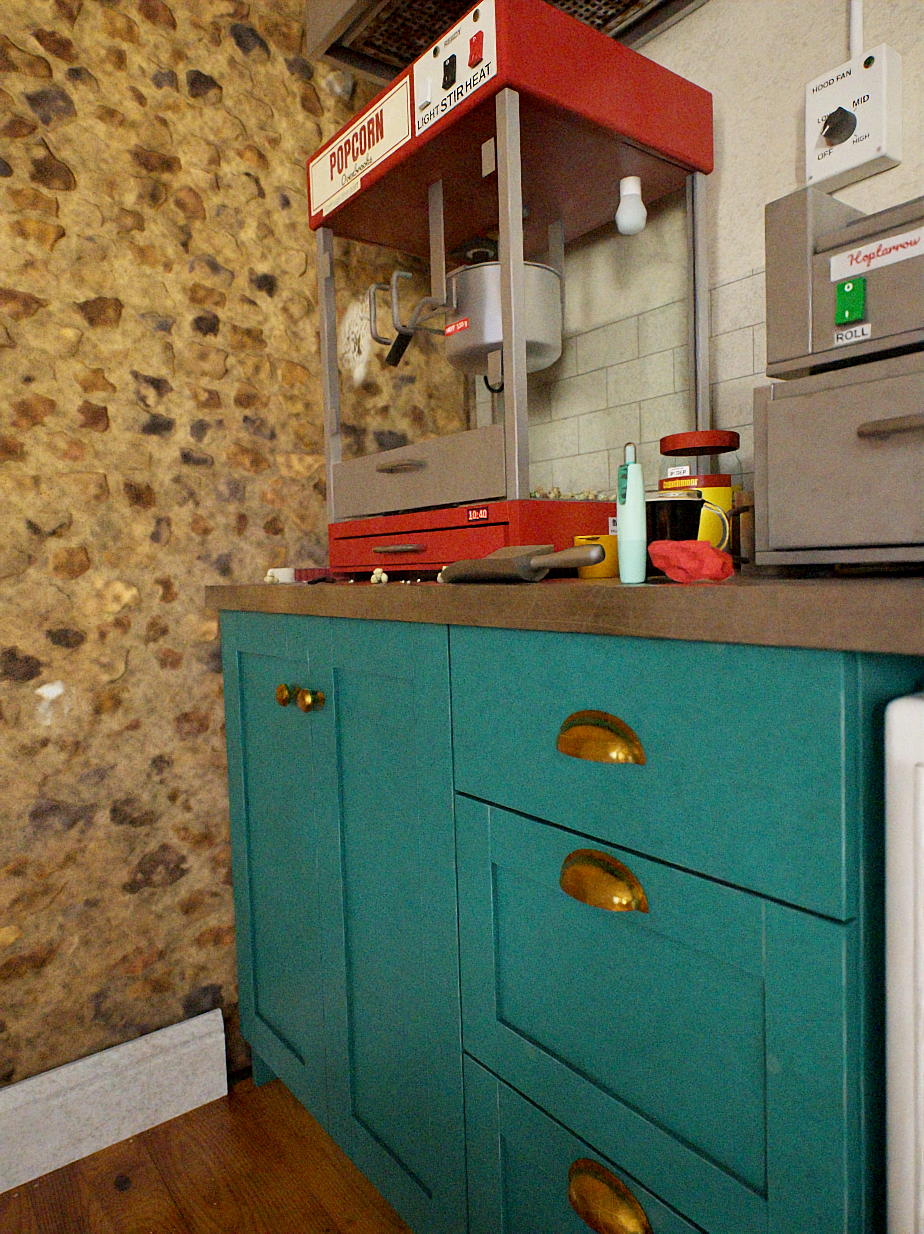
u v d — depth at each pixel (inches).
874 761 21.88
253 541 58.96
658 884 26.19
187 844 56.41
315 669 44.73
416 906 38.46
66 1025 52.01
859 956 21.78
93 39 51.66
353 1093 44.57
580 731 27.43
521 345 39.35
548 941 31.08
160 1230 45.42
